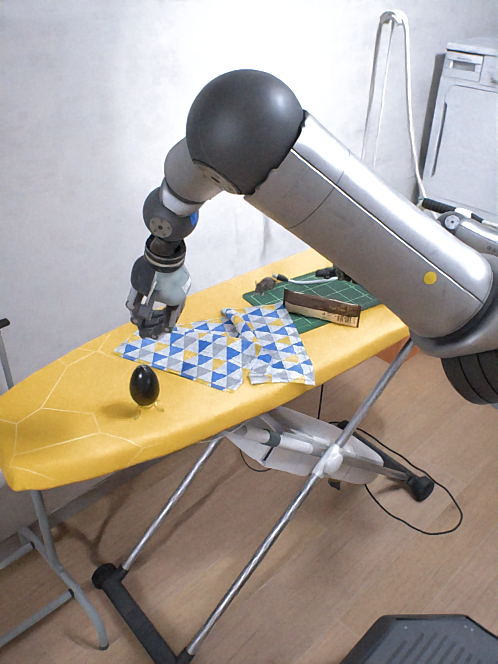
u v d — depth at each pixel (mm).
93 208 1623
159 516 1795
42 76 1378
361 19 2063
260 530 2019
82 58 1428
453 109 2452
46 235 1556
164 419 1147
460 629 1468
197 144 477
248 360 1290
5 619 1740
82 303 1727
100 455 1075
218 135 462
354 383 2682
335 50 2036
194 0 1575
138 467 2197
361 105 2261
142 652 1668
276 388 1237
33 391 1212
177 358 1309
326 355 1326
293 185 483
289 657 1663
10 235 1485
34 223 1518
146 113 1616
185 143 599
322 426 1869
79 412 1162
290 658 1661
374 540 1991
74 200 1572
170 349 1336
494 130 2365
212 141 466
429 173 2645
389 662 1398
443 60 2529
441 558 1936
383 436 2404
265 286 1530
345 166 492
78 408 1172
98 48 1445
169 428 1128
